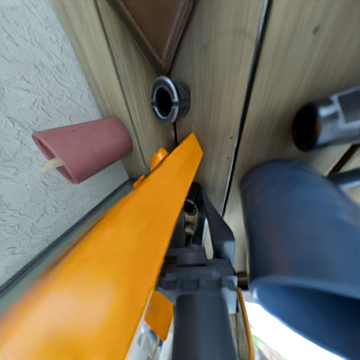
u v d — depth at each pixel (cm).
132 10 7.4
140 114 14.8
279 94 8.0
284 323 6.9
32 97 13.2
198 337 6.6
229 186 14.6
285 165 8.7
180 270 7.9
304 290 7.7
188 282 8.4
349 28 5.7
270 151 10.1
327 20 5.8
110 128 15.1
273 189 7.6
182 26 7.8
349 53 6.0
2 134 11.7
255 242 6.8
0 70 11.2
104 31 11.6
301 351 223.9
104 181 23.1
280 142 9.4
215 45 8.2
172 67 10.0
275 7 6.3
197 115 11.4
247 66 8.0
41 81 13.7
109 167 23.8
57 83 15.0
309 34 6.2
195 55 9.0
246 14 6.9
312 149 6.7
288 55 6.9
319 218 5.0
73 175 11.6
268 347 340.6
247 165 11.7
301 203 5.9
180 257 8.8
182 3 6.4
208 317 7.2
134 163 21.8
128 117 16.1
